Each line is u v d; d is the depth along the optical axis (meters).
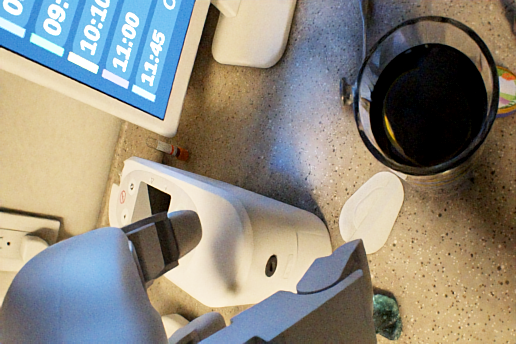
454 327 0.259
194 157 0.511
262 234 0.240
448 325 0.263
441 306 0.269
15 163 0.389
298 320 0.072
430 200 0.292
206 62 0.537
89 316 0.056
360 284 0.083
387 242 0.310
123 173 0.336
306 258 0.294
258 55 0.446
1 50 0.237
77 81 0.294
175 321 0.434
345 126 0.361
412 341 0.278
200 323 0.177
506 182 0.254
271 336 0.069
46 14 0.260
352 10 0.382
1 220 0.375
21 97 0.383
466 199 0.273
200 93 0.531
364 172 0.338
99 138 0.481
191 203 0.259
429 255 0.284
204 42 0.551
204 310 0.440
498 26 0.276
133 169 0.323
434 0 0.321
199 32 0.403
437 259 0.279
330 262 0.102
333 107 0.375
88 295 0.061
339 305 0.078
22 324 0.054
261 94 0.448
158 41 0.358
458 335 0.256
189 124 0.534
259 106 0.446
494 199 0.258
